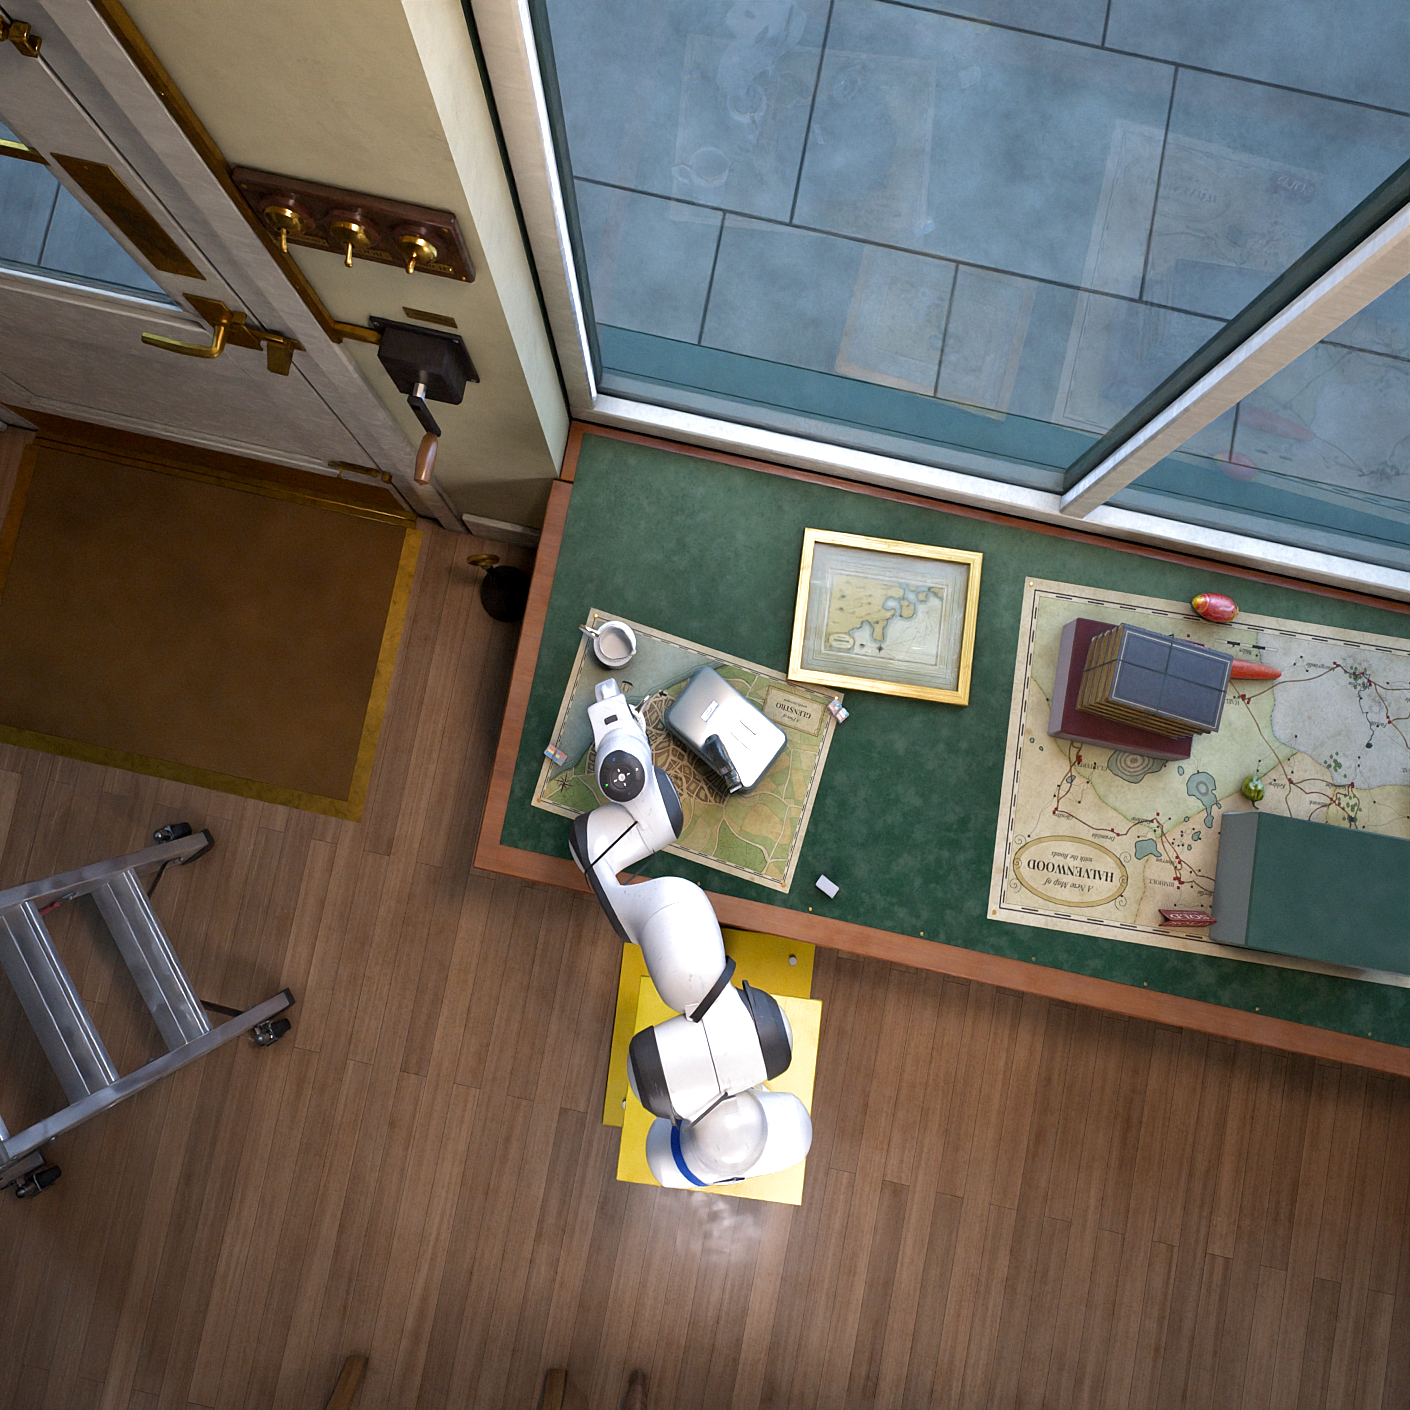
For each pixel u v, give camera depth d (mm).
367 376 1850
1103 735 2068
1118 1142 2682
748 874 2114
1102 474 1907
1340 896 1986
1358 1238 2669
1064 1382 2629
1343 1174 2682
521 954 2704
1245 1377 2635
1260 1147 2685
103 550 2778
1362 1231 2670
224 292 1642
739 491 2183
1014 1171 2672
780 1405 2615
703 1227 2650
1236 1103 2694
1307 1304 2653
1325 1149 2687
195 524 2787
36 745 2733
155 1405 2596
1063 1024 2706
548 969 2701
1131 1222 2665
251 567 2779
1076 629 2088
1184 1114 2690
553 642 2151
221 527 2787
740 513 2179
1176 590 2177
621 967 2693
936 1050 2696
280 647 2761
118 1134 2652
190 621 2764
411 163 1166
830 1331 2632
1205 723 1913
